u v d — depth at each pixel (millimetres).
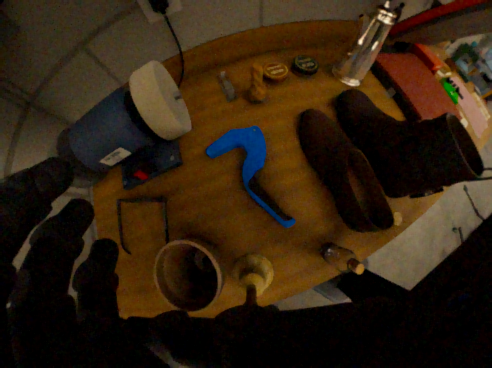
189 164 313
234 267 256
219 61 356
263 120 320
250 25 290
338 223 262
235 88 347
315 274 246
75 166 191
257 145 284
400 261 940
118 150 200
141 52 252
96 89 266
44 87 164
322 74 339
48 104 201
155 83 157
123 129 180
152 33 225
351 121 270
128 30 192
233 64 370
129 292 262
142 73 154
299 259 255
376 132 225
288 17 286
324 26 310
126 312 250
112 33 178
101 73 240
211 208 289
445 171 119
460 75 314
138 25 193
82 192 305
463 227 866
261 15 270
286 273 252
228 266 263
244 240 271
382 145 223
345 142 229
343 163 217
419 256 916
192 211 291
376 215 225
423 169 154
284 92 333
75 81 211
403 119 294
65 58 155
